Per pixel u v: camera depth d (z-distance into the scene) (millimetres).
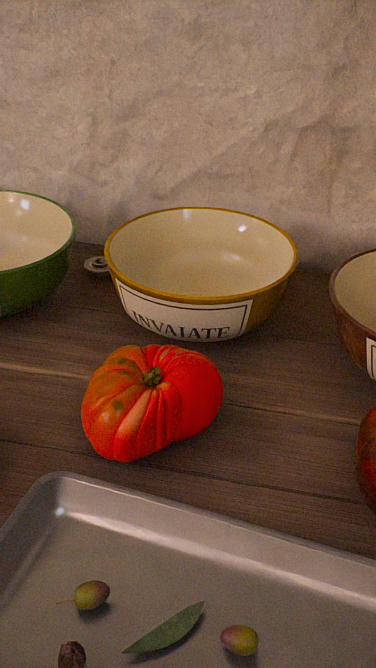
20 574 448
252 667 406
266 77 671
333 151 691
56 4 681
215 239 700
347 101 667
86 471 518
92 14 678
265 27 652
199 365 518
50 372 605
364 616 431
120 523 474
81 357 620
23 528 456
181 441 543
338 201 713
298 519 488
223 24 658
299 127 687
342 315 561
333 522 487
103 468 520
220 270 698
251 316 596
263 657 410
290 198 722
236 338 646
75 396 581
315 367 615
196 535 460
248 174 719
